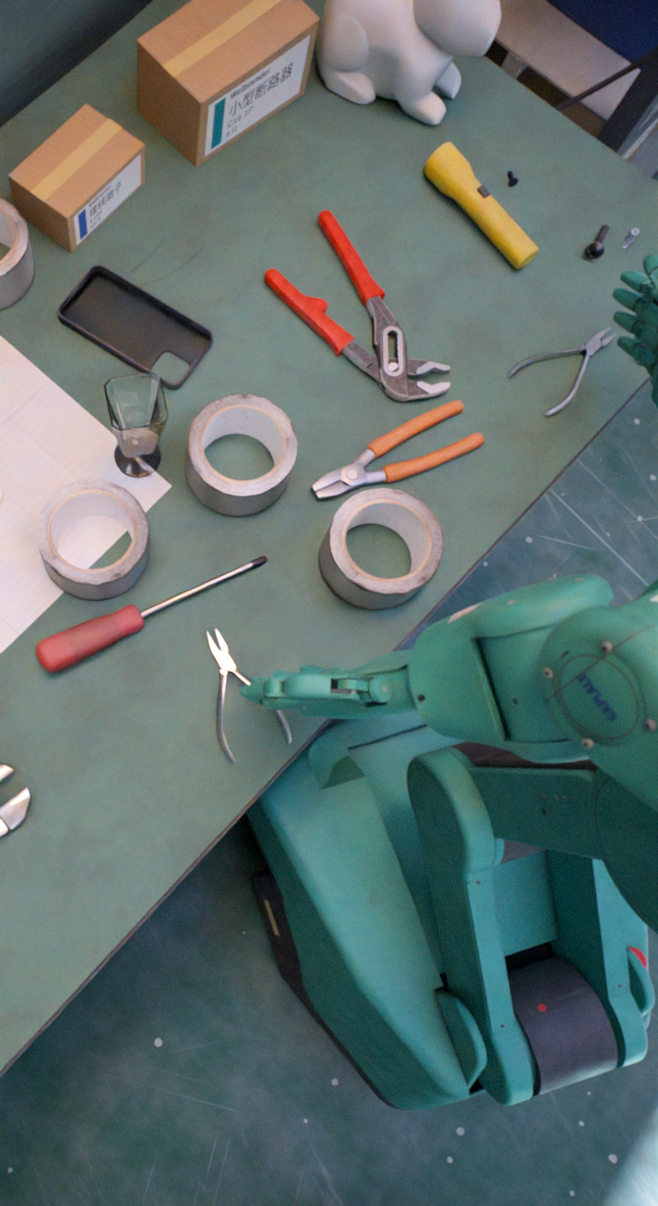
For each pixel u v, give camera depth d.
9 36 0.864
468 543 0.806
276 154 0.906
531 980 1.117
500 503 0.816
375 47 0.864
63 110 0.915
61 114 0.913
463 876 1.003
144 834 0.737
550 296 0.871
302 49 0.863
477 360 0.852
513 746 0.494
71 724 0.759
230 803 0.745
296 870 1.204
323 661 0.776
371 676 0.581
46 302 0.859
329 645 0.780
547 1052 1.058
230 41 0.840
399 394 0.827
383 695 0.557
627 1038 1.067
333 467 0.822
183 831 0.738
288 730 0.748
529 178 0.904
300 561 0.799
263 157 0.905
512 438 0.832
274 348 0.851
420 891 1.264
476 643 0.509
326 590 0.793
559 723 0.440
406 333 0.857
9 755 0.751
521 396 0.843
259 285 0.868
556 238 0.887
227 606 0.787
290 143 0.909
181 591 0.790
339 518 0.757
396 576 0.797
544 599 0.456
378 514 0.787
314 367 0.847
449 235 0.886
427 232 0.886
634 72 1.305
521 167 0.907
